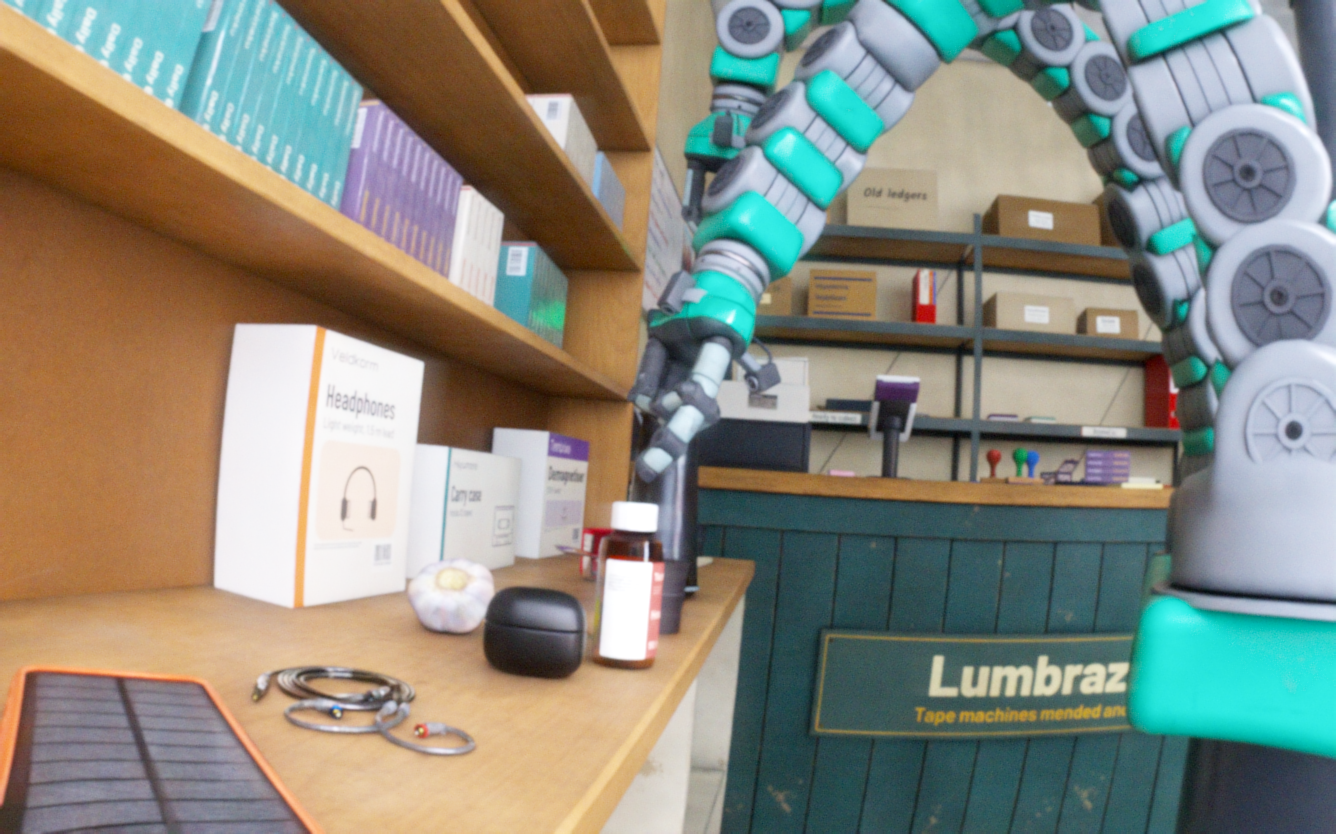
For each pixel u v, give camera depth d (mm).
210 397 577
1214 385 400
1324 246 344
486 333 831
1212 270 394
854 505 1451
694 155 840
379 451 667
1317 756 439
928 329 3022
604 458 1419
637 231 1462
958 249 3209
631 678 472
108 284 455
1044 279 3336
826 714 1405
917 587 1418
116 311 465
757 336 3519
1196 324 716
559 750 325
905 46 654
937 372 3376
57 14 272
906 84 679
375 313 763
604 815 297
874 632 1411
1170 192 742
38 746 174
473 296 730
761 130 684
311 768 257
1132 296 3246
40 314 394
